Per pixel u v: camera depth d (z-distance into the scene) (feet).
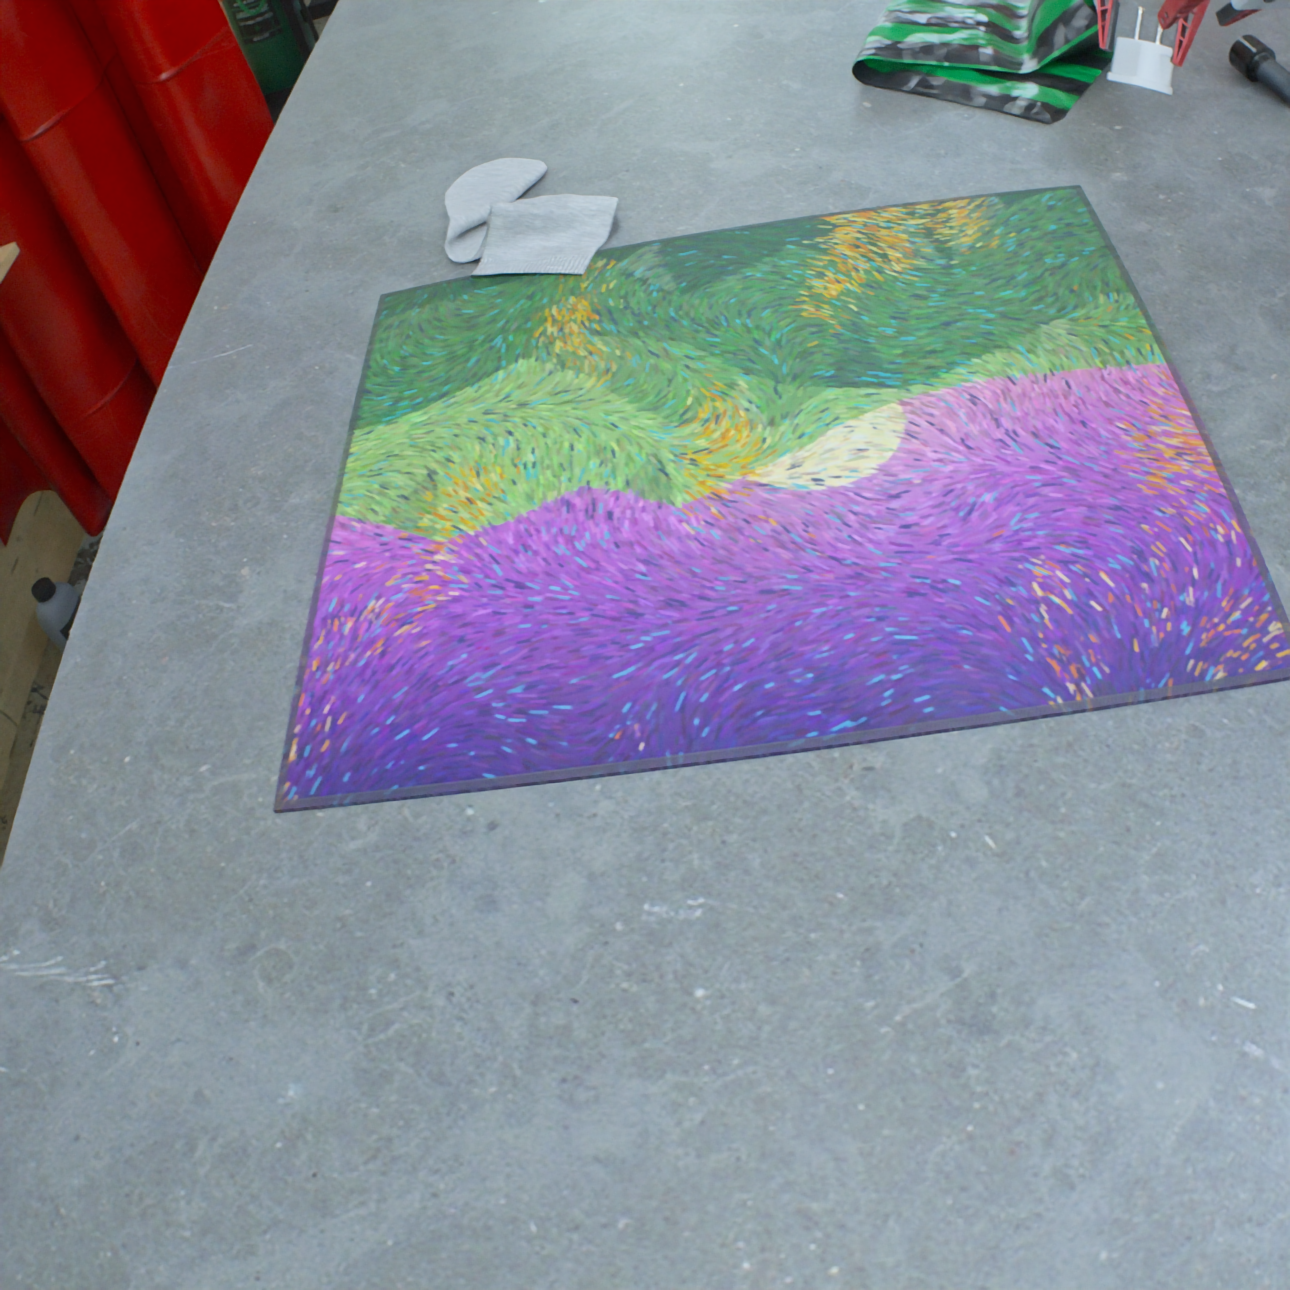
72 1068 1.478
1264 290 1.931
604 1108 1.328
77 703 1.893
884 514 1.770
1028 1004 1.297
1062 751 1.483
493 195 2.501
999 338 1.958
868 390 1.939
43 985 1.568
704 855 1.503
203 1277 1.270
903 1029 1.313
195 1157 1.372
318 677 1.801
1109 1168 1.160
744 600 1.724
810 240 2.227
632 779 1.593
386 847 1.604
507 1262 1.233
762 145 2.500
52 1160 1.396
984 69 2.544
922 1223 1.173
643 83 2.799
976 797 1.472
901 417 1.886
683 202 2.410
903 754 1.531
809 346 2.034
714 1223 1.220
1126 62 2.009
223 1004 1.501
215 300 2.578
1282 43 2.483
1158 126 2.308
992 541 1.699
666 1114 1.309
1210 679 1.485
